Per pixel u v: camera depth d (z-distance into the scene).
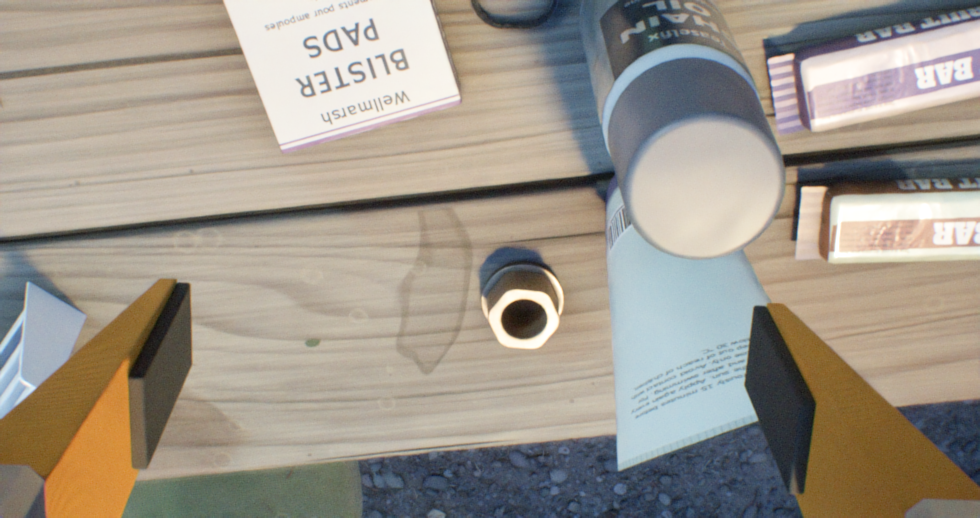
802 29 0.575
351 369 0.647
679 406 0.473
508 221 0.613
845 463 0.165
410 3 0.549
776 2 0.569
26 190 0.604
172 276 0.623
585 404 0.657
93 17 0.569
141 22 0.570
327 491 1.079
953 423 1.614
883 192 0.593
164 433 0.662
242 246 0.617
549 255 0.621
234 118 0.590
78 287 0.625
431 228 0.614
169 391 0.194
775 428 0.191
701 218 0.434
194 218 0.622
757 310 0.206
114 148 0.595
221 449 0.666
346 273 0.624
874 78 0.567
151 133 0.592
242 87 0.583
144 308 0.193
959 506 0.138
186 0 0.566
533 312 0.634
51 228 0.612
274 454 0.668
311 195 0.606
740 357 0.478
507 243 0.618
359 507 1.114
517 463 1.632
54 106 0.586
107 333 0.183
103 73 0.580
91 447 0.160
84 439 0.157
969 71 0.566
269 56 0.558
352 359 0.644
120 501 0.175
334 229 0.614
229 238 0.615
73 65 0.578
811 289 0.630
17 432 0.153
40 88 0.583
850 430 0.164
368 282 0.626
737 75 0.455
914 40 0.561
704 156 0.424
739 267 0.519
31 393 0.163
